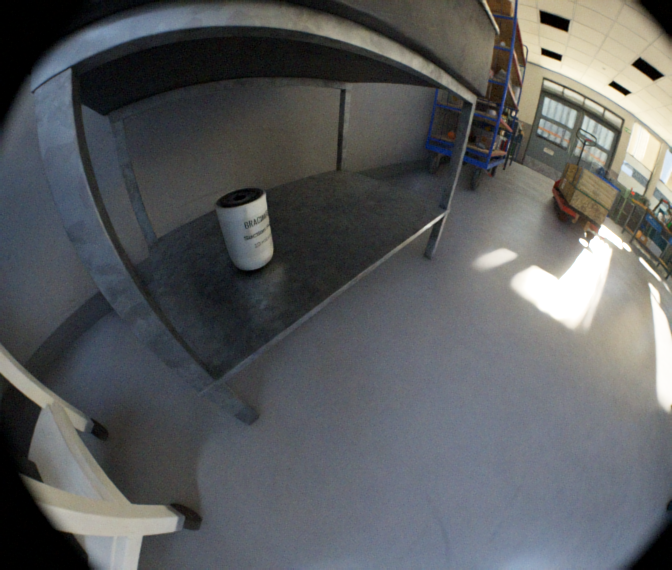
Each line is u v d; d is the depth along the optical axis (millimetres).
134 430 270
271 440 360
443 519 252
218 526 191
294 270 417
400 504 284
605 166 3025
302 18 99
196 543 140
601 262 1134
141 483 185
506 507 245
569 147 3580
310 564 173
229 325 312
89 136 204
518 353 550
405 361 528
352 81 629
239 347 287
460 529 228
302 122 821
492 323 633
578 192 1311
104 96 95
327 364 507
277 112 706
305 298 369
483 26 232
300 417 407
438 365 523
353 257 460
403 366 518
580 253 1151
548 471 283
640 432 228
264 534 208
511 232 1148
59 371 230
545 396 440
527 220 1369
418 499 291
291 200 648
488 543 187
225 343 288
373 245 498
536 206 1745
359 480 321
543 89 3138
